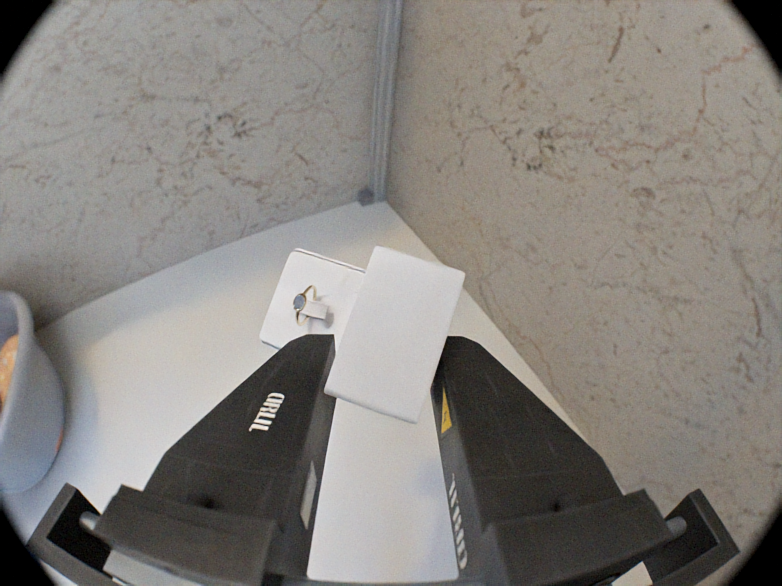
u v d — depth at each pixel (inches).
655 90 7.01
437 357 3.42
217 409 2.82
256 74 15.36
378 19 16.02
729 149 5.62
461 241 20.67
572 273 13.67
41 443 9.56
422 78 17.08
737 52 3.86
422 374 3.39
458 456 2.67
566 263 13.79
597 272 12.36
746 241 6.08
